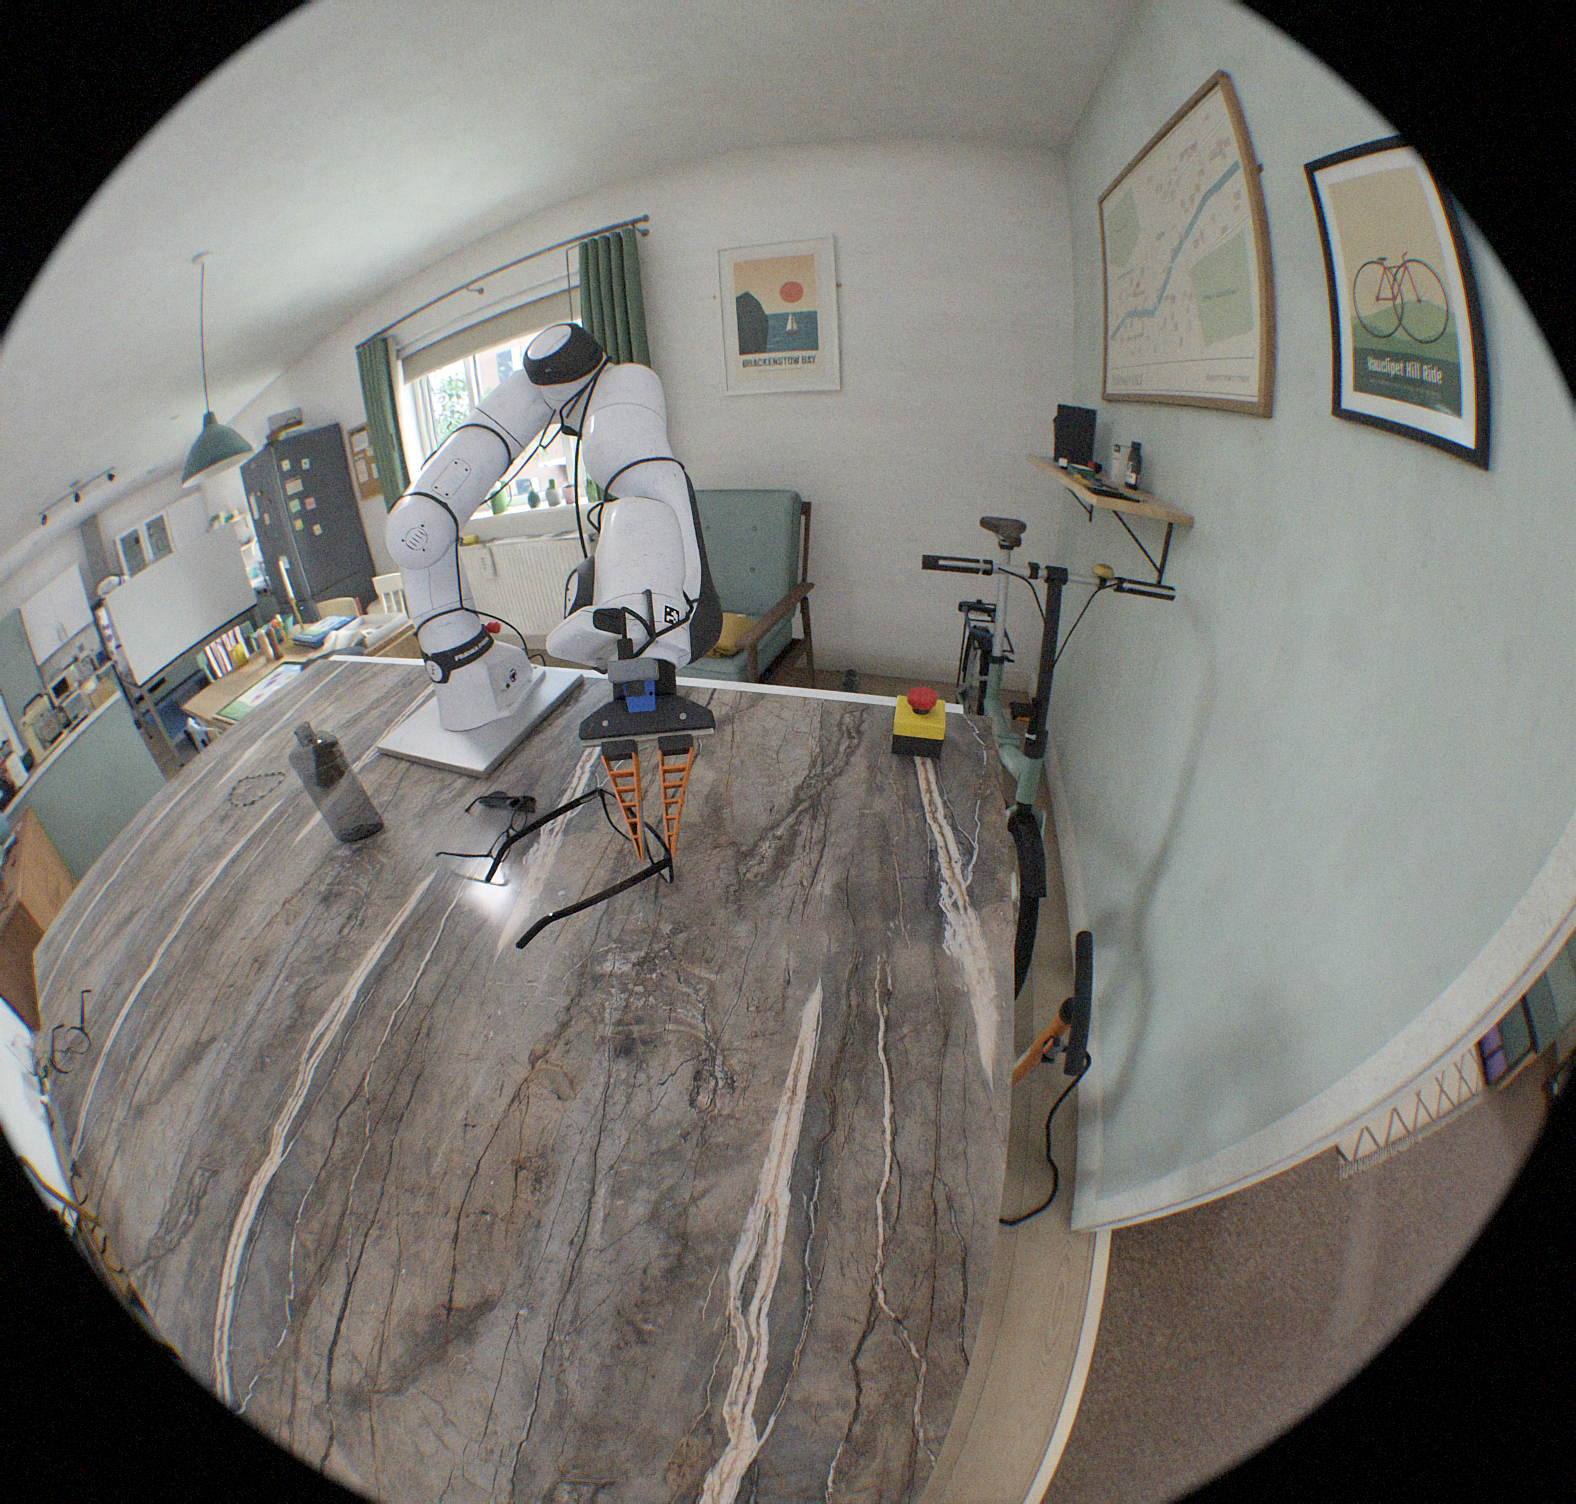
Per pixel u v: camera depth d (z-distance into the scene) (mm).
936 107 877
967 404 1812
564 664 2956
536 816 645
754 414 2075
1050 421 1741
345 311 1883
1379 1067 196
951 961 453
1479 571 147
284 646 1708
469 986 438
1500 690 135
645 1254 248
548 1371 150
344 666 1134
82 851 1081
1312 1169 512
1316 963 378
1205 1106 499
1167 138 369
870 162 1258
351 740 824
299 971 418
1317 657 463
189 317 768
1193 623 858
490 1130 320
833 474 2149
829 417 2005
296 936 458
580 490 2669
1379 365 204
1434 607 228
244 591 2728
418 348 2168
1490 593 136
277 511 2262
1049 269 1357
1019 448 1850
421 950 467
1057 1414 276
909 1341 182
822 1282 231
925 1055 379
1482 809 155
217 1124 226
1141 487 1093
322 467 2488
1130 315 928
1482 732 162
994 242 1359
